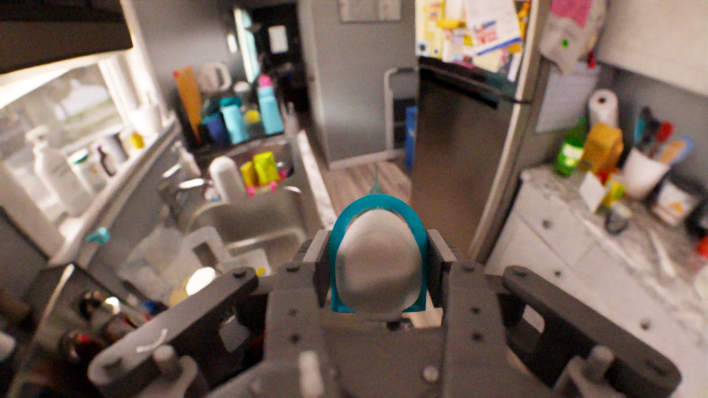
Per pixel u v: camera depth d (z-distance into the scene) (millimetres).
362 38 1882
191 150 1170
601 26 527
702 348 251
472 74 812
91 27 104
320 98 2137
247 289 74
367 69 2078
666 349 350
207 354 56
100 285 307
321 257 94
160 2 825
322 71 1979
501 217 1024
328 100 2166
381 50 1993
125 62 671
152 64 791
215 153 1116
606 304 556
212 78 1154
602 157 710
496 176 859
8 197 211
